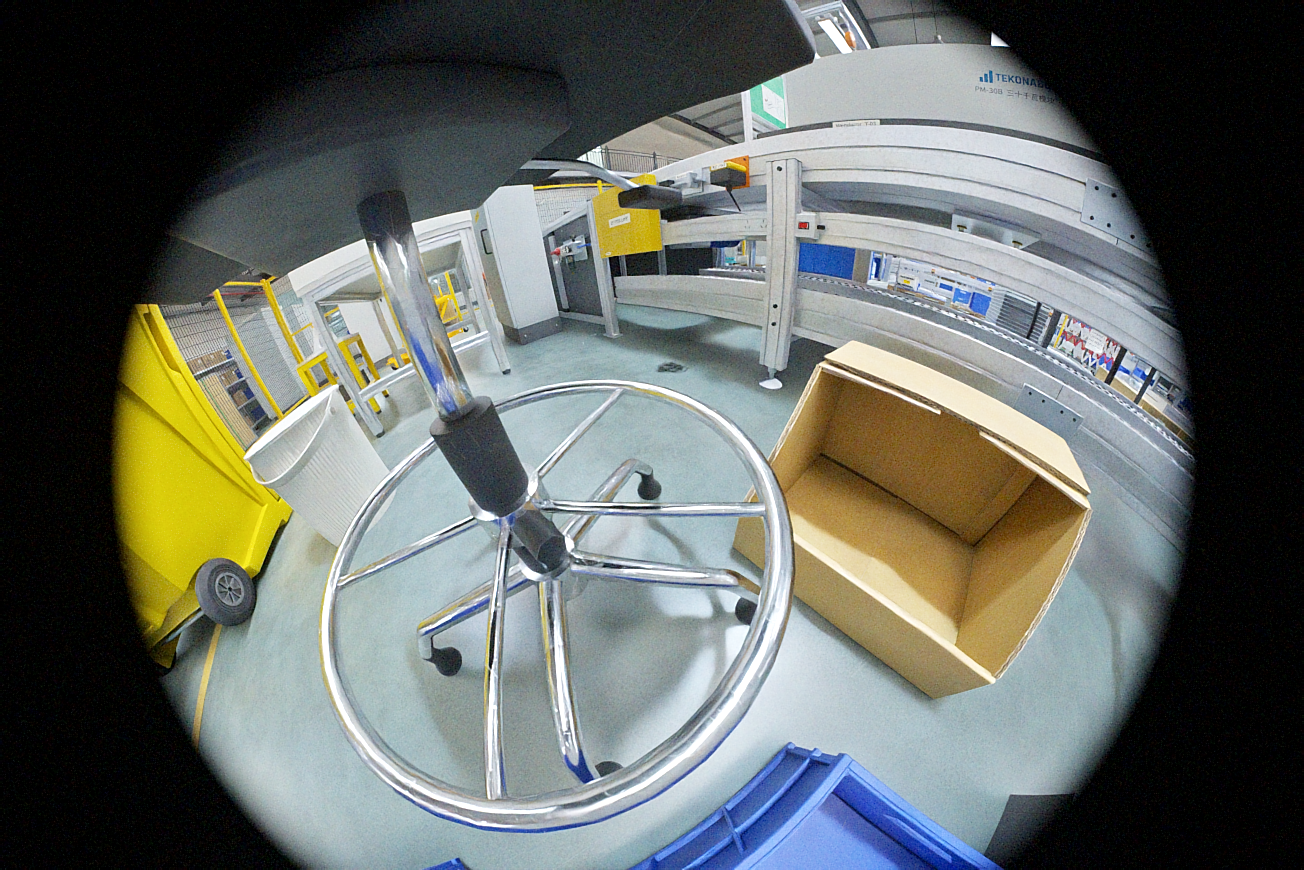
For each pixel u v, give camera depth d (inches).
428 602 14.60
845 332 22.70
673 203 6.58
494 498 7.36
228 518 10.77
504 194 39.13
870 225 15.31
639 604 14.67
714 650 12.26
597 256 44.84
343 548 7.05
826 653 11.01
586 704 10.52
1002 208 6.52
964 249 10.29
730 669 4.64
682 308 39.06
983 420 7.72
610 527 19.06
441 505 21.91
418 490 23.83
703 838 4.84
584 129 4.39
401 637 12.37
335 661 3.97
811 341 46.31
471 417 6.16
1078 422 6.98
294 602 12.41
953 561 12.11
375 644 11.61
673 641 12.88
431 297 4.53
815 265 52.58
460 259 48.31
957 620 9.39
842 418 18.73
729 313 33.10
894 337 18.94
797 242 20.88
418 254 3.89
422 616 13.75
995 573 8.39
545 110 2.42
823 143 13.14
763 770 7.09
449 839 4.03
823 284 39.24
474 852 3.87
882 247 15.57
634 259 86.17
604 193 33.80
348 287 28.12
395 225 3.10
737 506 7.75
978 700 5.98
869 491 17.98
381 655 11.12
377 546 18.24
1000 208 6.68
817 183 16.54
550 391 15.07
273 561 15.48
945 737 5.54
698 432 26.56
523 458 26.10
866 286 38.29
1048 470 5.20
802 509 17.75
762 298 28.53
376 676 9.96
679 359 41.54
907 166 9.75
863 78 6.80
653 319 64.60
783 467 15.54
